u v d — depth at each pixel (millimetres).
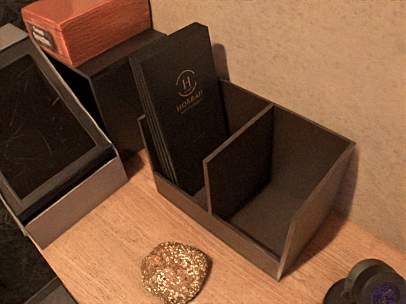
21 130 559
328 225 597
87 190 618
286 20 456
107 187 659
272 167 637
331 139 490
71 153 586
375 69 402
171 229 616
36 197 540
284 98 553
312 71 479
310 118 537
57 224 595
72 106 625
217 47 591
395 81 390
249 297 516
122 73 615
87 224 632
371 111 444
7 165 533
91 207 648
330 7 395
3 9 745
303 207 396
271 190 651
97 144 610
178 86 518
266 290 522
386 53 377
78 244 601
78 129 604
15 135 552
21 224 527
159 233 611
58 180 565
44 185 551
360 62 412
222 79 593
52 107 594
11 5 756
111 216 643
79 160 589
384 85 405
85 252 589
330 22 408
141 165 733
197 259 537
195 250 553
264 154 601
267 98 581
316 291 512
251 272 547
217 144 649
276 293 517
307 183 590
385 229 553
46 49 608
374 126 454
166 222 627
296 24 448
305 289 517
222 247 584
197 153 614
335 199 565
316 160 540
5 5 744
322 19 414
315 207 439
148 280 525
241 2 491
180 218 632
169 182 605
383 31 363
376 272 377
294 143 554
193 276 516
